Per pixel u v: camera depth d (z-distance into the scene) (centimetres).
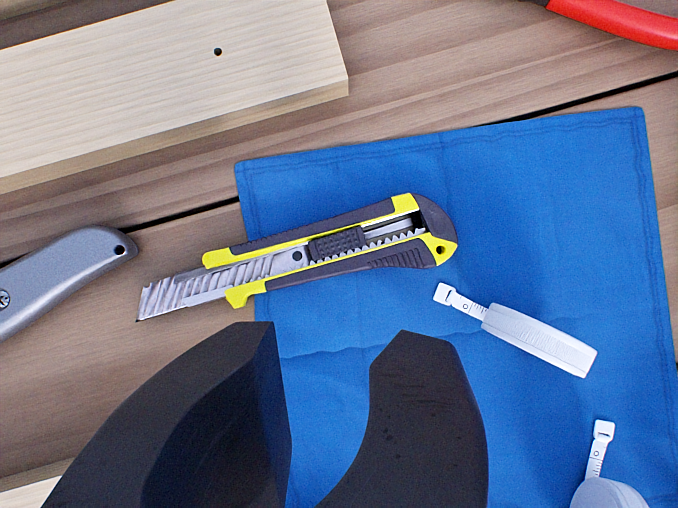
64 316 25.6
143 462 8.8
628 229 25.4
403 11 25.9
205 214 25.7
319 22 23.4
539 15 25.8
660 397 25.2
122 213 25.7
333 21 25.9
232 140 25.8
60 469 23.8
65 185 25.8
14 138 23.4
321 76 23.4
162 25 23.5
